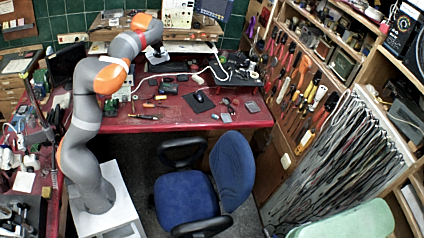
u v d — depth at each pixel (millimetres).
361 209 494
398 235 658
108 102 1465
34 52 1687
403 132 662
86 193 925
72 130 792
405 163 616
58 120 1066
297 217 1281
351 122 890
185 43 1799
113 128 1351
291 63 1397
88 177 835
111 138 2231
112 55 828
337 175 1003
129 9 1798
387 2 900
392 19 791
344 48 955
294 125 1398
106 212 1083
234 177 1245
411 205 587
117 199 1155
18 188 888
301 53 1282
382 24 691
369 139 754
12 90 1529
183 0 1473
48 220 838
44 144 1110
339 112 944
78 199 982
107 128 1340
